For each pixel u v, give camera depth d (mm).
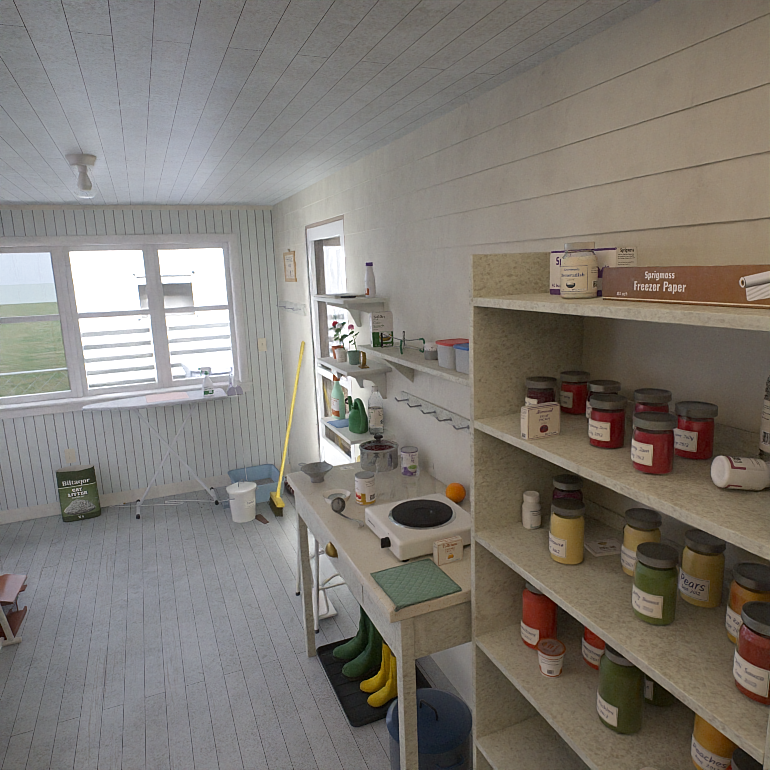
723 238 1132
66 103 1754
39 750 2236
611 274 1090
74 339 4383
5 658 2789
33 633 2978
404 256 2488
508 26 1308
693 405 1095
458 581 1636
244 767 2123
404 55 1463
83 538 4043
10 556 3820
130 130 2108
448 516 1857
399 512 1901
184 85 1629
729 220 1111
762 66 1025
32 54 1363
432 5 1187
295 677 2582
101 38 1287
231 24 1241
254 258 4719
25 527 4260
